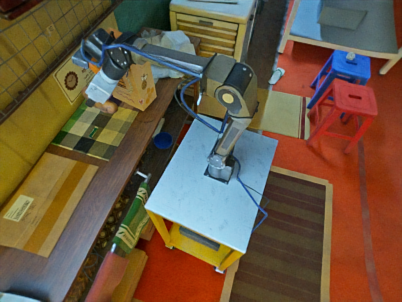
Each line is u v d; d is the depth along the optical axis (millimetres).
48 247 646
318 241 1468
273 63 2394
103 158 806
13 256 638
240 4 1266
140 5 1167
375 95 2178
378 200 1620
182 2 1267
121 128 877
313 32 2304
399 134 1934
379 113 2057
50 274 615
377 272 1381
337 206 1594
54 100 808
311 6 2583
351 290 1327
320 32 2307
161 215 761
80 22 823
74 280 613
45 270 619
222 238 714
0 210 704
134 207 773
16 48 614
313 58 2454
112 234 1074
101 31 547
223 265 1075
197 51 1213
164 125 1419
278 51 2462
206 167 845
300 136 1903
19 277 612
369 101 1555
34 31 670
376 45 2204
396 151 1843
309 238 1478
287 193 1638
